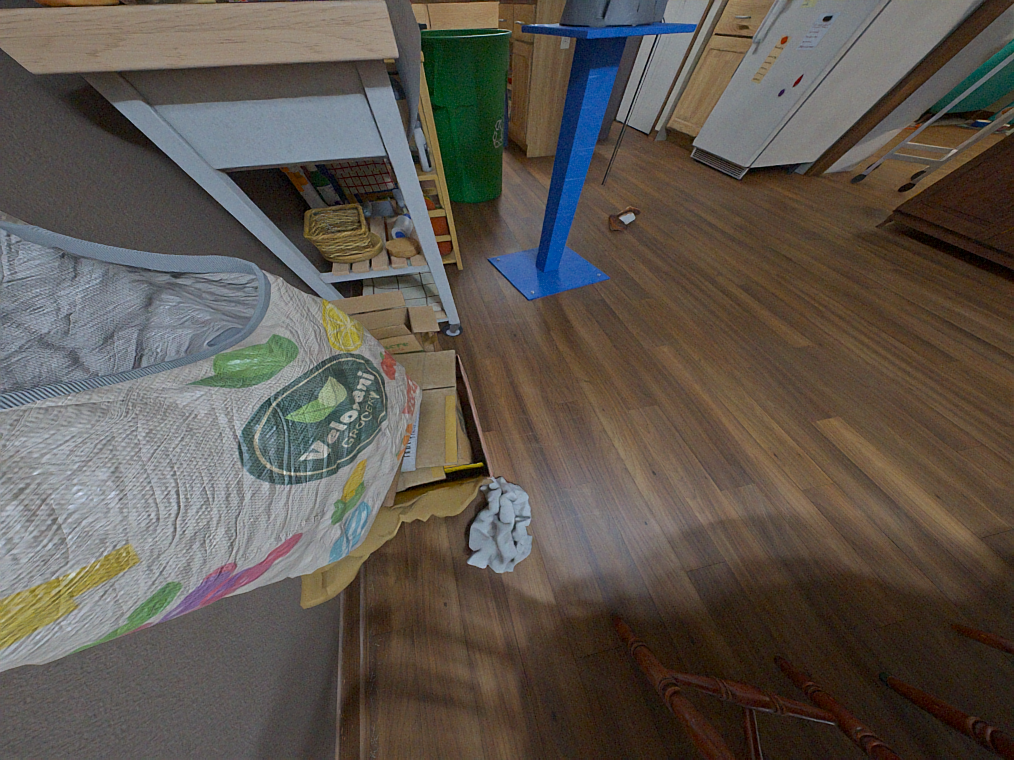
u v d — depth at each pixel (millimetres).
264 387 167
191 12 266
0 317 185
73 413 104
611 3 531
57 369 217
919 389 933
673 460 803
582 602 618
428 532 704
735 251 1443
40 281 194
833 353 1030
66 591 103
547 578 645
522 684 546
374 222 804
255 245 640
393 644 583
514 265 1377
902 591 622
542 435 855
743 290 1254
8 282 184
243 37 286
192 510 134
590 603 617
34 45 267
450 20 2404
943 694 530
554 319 1160
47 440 97
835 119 1662
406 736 510
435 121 1401
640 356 1035
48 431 97
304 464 192
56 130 334
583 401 924
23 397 98
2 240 176
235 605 372
